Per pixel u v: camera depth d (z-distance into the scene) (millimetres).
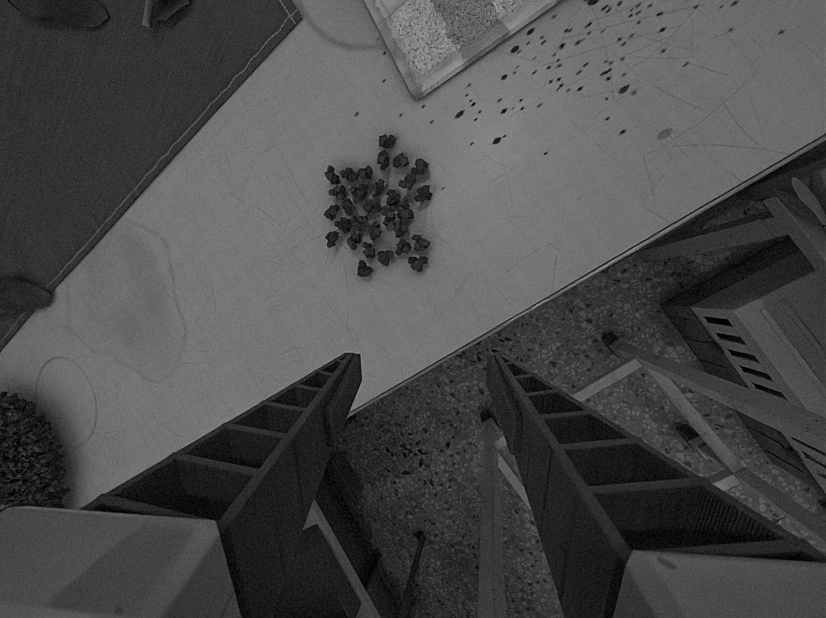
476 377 959
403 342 183
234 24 199
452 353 175
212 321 221
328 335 196
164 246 229
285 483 53
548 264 158
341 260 190
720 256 773
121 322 247
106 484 265
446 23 160
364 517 1100
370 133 180
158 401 241
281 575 51
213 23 204
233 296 215
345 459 1102
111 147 236
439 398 996
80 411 268
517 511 951
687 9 136
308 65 188
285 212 199
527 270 161
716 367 730
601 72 147
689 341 774
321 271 195
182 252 225
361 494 1098
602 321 854
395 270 181
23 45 257
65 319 266
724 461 633
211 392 226
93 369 260
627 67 144
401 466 1048
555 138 154
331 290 194
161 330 236
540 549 939
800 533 763
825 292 525
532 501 61
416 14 164
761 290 569
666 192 143
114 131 234
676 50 138
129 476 256
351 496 1040
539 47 153
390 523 1073
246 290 211
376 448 1070
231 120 206
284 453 52
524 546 952
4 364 295
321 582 733
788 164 685
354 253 188
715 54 135
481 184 165
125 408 252
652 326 822
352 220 179
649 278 817
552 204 156
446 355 176
